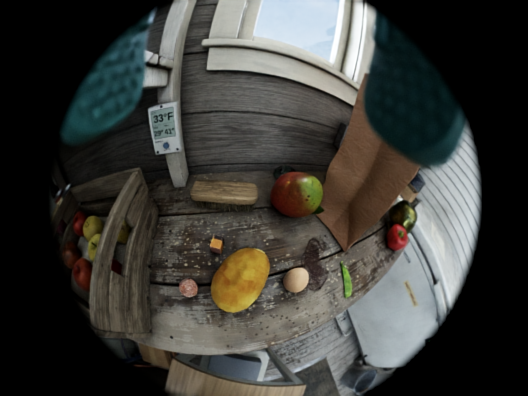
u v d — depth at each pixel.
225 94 0.280
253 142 0.409
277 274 0.226
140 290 0.114
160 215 0.264
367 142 0.182
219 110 0.308
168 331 0.100
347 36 0.174
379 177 0.179
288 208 0.262
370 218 0.205
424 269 0.230
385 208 0.173
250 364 0.319
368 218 0.209
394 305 0.325
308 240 0.287
